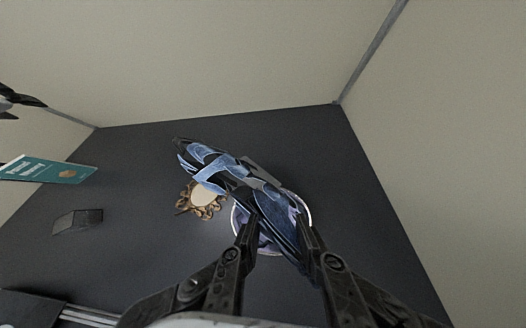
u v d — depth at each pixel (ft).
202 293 0.175
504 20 0.545
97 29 1.125
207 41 1.198
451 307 0.767
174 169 1.764
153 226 1.388
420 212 0.906
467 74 0.655
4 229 1.708
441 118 0.766
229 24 1.079
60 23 1.090
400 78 0.995
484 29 0.596
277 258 1.066
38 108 2.070
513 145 0.540
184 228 1.322
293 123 1.847
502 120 0.562
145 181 1.738
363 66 1.356
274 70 1.457
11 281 1.331
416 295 0.844
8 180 1.642
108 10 1.009
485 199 0.620
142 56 1.334
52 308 1.077
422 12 0.831
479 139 0.628
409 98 0.938
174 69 1.464
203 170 0.372
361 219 1.111
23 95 0.766
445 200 0.768
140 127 2.464
